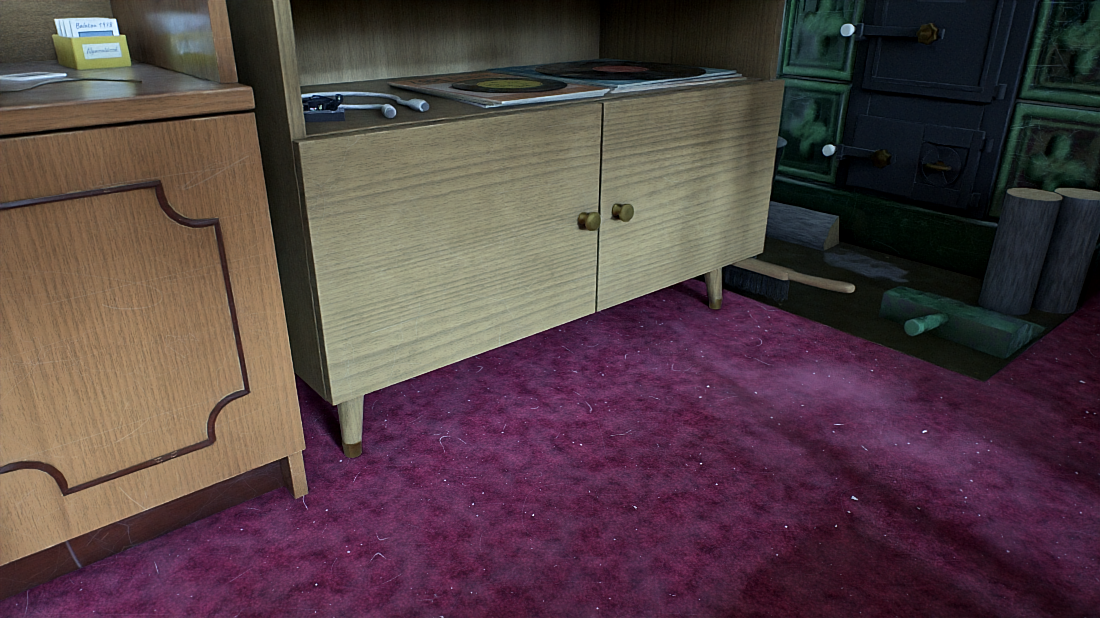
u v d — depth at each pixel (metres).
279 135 0.804
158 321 0.734
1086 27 1.373
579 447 1.034
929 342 1.334
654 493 0.941
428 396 1.161
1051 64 1.436
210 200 0.730
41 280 0.657
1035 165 1.497
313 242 0.816
